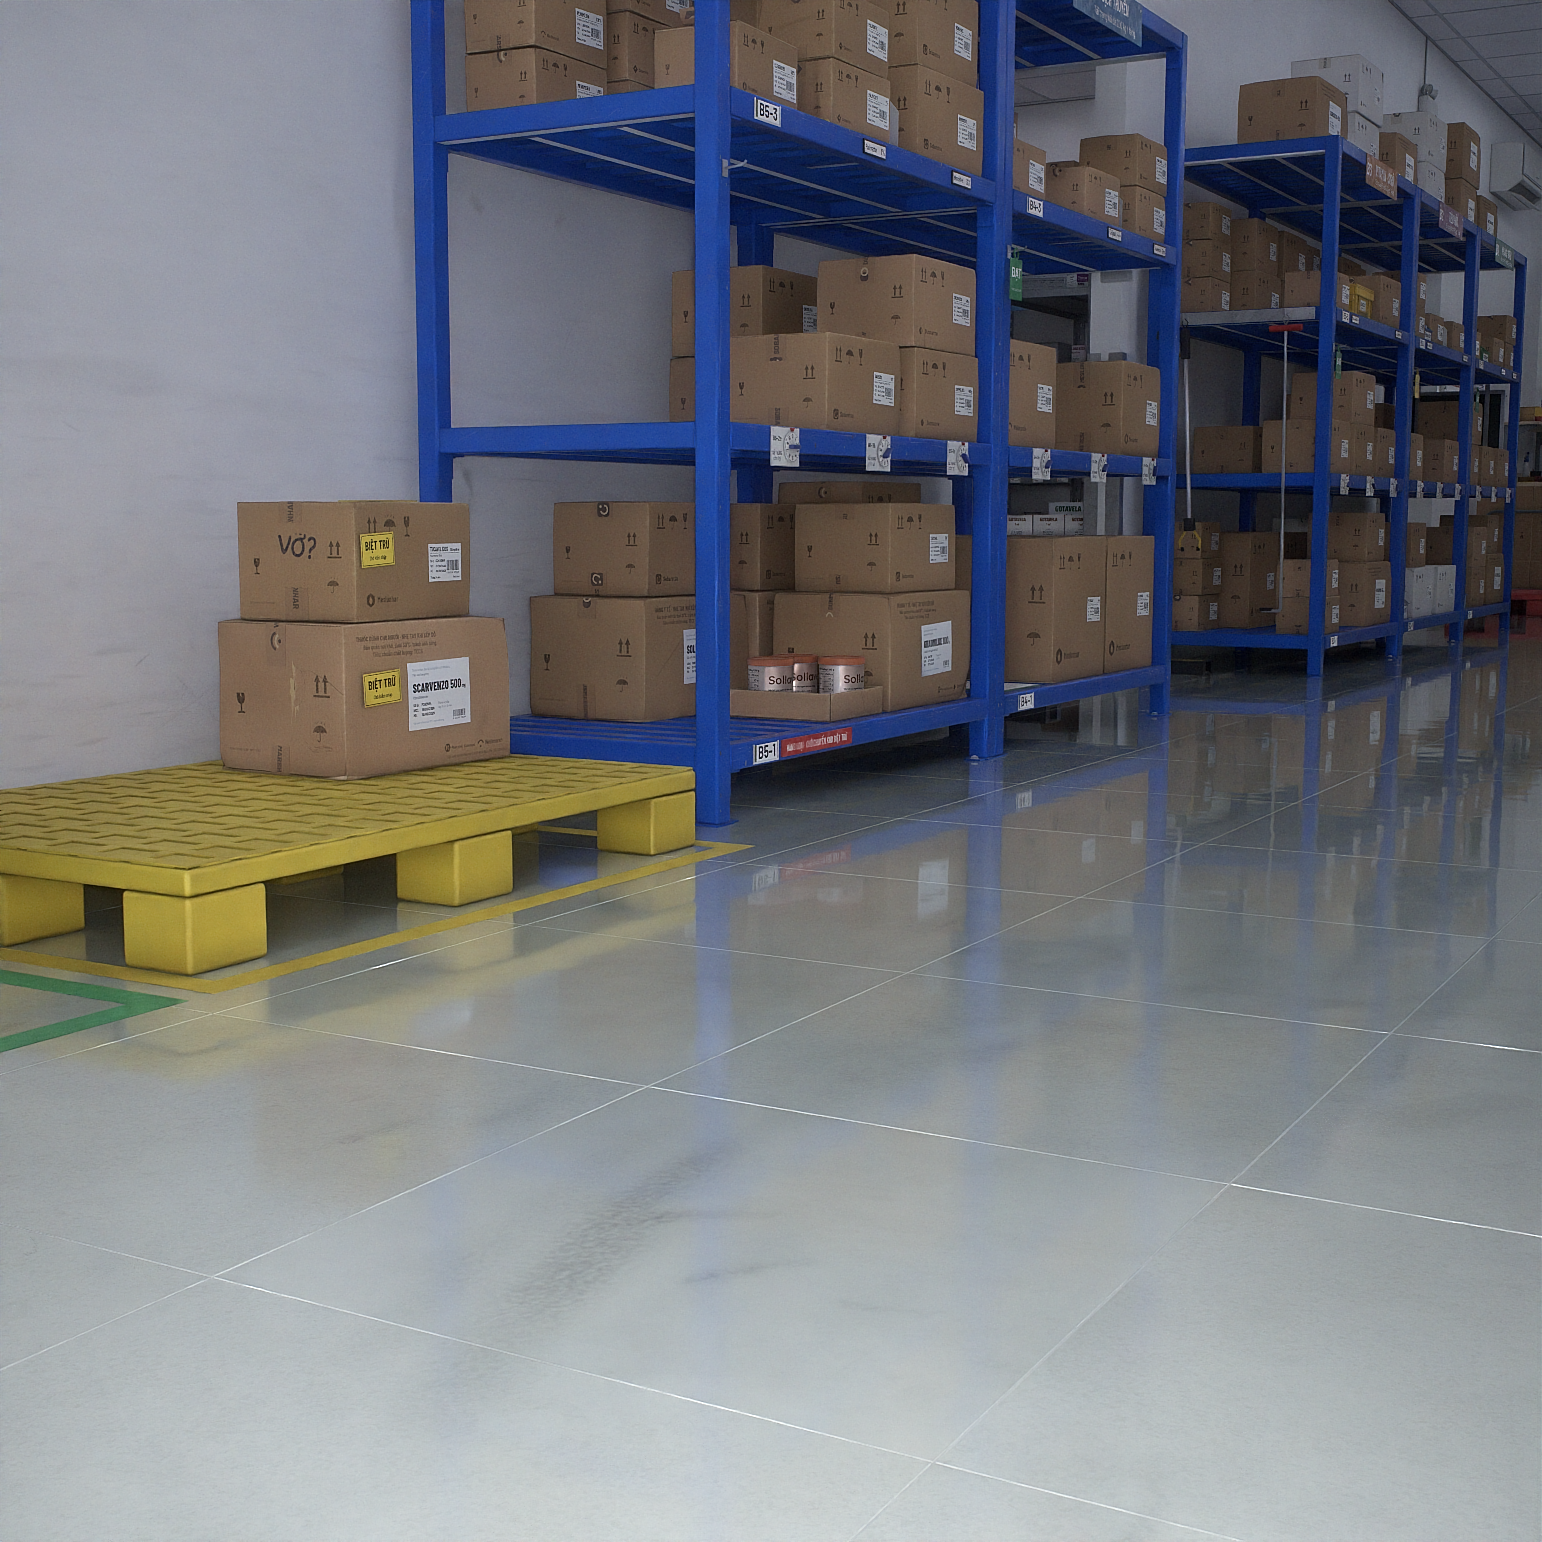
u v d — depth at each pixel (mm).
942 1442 1252
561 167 4314
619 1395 1318
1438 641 9719
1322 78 7490
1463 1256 1572
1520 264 10465
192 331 3555
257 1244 1591
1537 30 11354
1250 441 7983
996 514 4793
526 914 2928
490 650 3613
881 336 4455
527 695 4477
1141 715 5965
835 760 4824
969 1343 1403
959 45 4531
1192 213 7621
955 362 4597
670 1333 1419
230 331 3633
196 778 3391
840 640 4482
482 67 4000
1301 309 7356
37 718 3315
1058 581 5233
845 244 5441
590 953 2665
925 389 4472
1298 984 2495
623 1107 1966
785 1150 1832
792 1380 1342
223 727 3466
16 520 3254
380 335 3982
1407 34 11122
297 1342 1402
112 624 3439
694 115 3666
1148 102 7654
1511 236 14106
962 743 5200
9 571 3248
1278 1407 1303
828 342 4082
